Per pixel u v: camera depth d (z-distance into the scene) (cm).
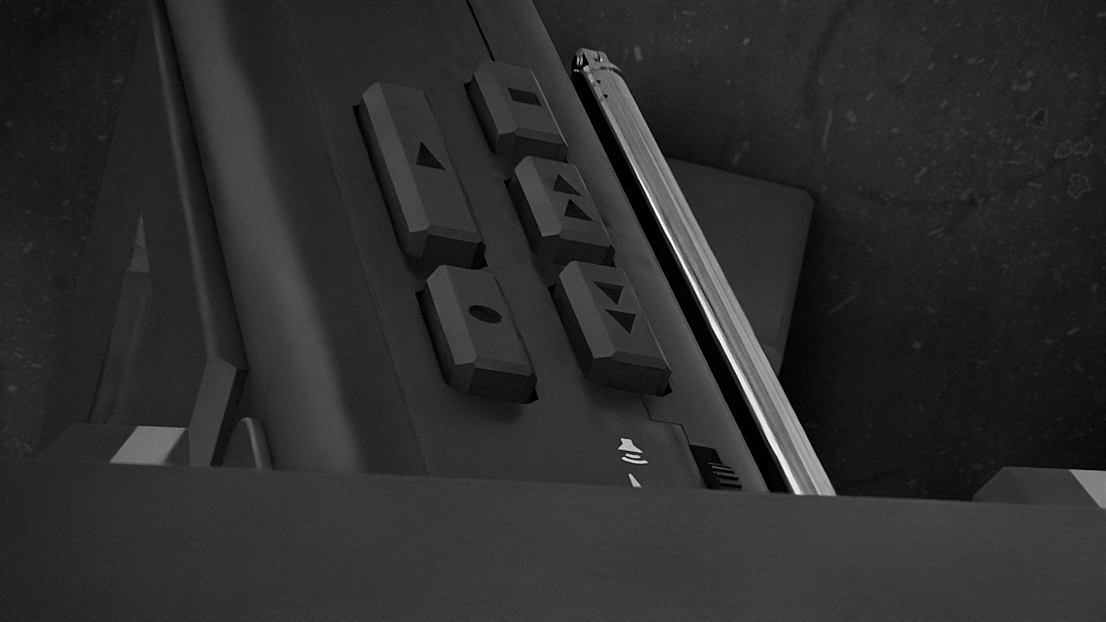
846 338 124.2
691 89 118.8
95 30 121.0
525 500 12.4
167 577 11.3
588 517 12.3
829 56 117.2
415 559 11.7
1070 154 118.2
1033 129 117.8
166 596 11.1
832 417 126.5
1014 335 123.1
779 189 119.9
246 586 11.3
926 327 123.4
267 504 12.2
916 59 116.8
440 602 11.2
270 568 11.5
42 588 11.1
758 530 12.2
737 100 118.8
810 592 11.6
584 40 118.3
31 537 11.7
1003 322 122.8
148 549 11.6
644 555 11.9
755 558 11.9
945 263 121.6
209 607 11.0
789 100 118.5
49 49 121.8
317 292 20.2
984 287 122.0
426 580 11.4
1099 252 120.4
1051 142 118.0
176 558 11.5
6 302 128.9
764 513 12.4
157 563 11.5
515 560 11.7
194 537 11.8
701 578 11.6
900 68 117.1
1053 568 12.0
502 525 12.1
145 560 11.5
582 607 11.3
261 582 11.3
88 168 124.6
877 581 11.7
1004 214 120.0
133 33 120.8
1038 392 124.4
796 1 116.1
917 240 121.2
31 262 127.6
